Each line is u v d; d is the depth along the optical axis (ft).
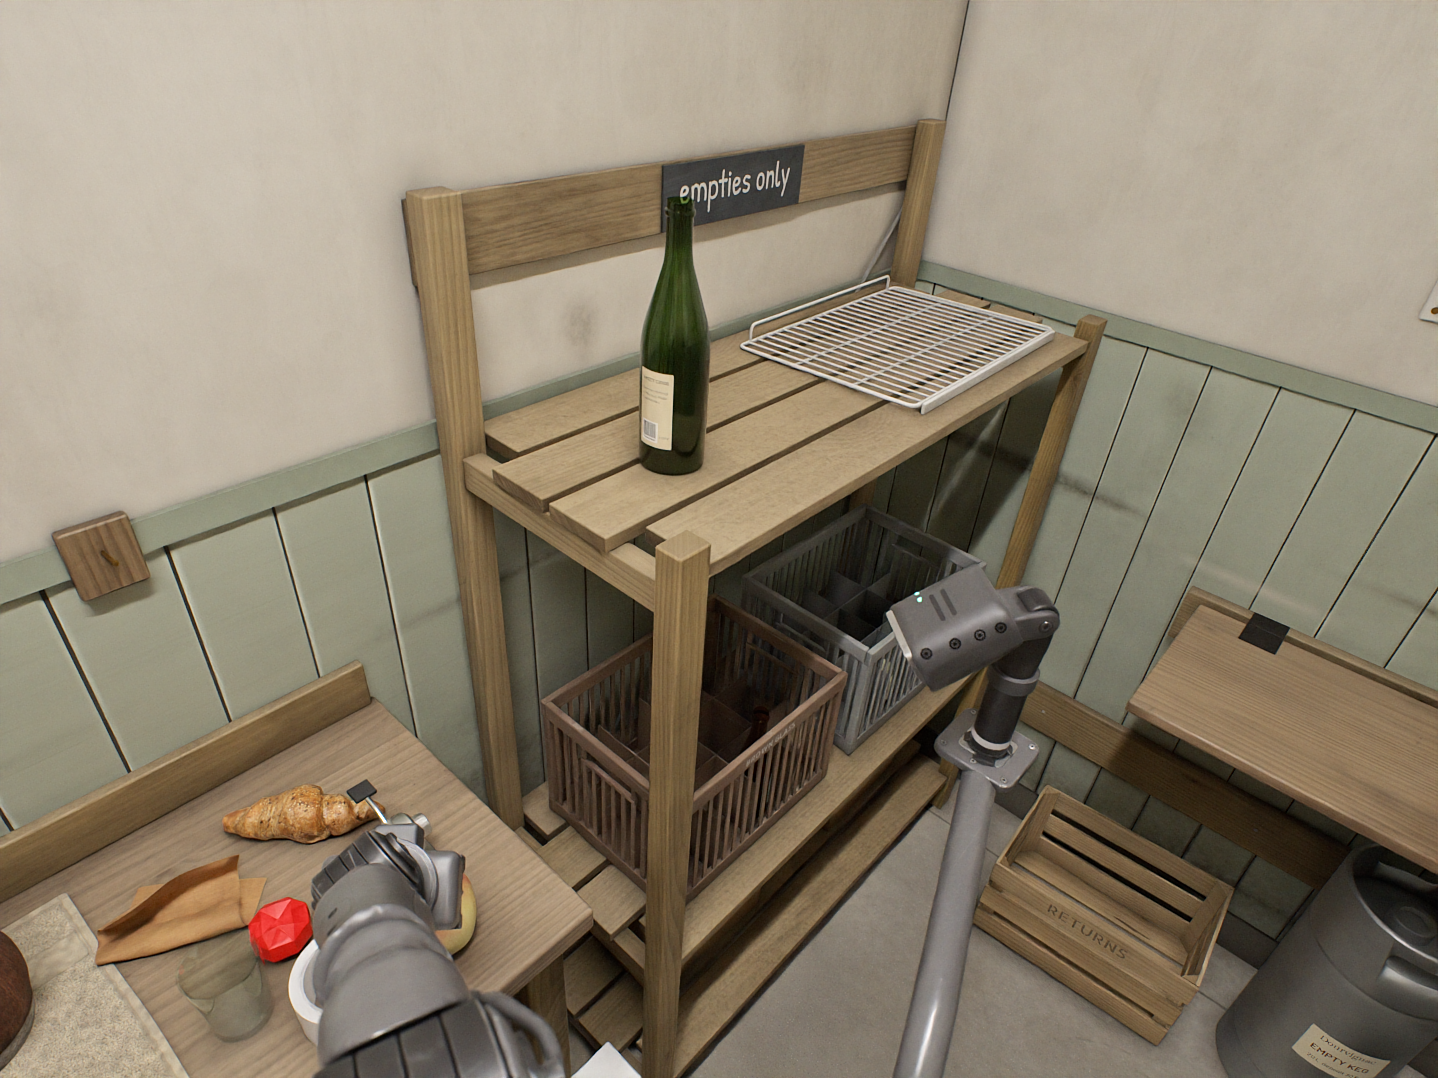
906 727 5.529
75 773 2.945
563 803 4.718
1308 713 4.432
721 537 2.947
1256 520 4.938
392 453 3.313
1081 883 6.538
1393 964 4.494
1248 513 4.952
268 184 2.612
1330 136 4.062
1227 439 4.875
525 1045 0.930
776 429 3.643
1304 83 4.051
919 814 7.003
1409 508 4.422
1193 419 4.956
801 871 6.498
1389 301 4.153
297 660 3.419
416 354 3.237
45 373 2.397
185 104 2.372
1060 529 5.793
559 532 3.119
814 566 5.935
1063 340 4.755
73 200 2.280
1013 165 5.084
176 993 2.677
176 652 3.031
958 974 1.659
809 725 5.014
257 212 2.623
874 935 6.108
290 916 2.750
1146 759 5.951
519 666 4.455
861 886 6.425
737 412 3.753
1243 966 6.093
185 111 2.379
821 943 6.033
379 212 2.902
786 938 5.626
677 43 3.518
